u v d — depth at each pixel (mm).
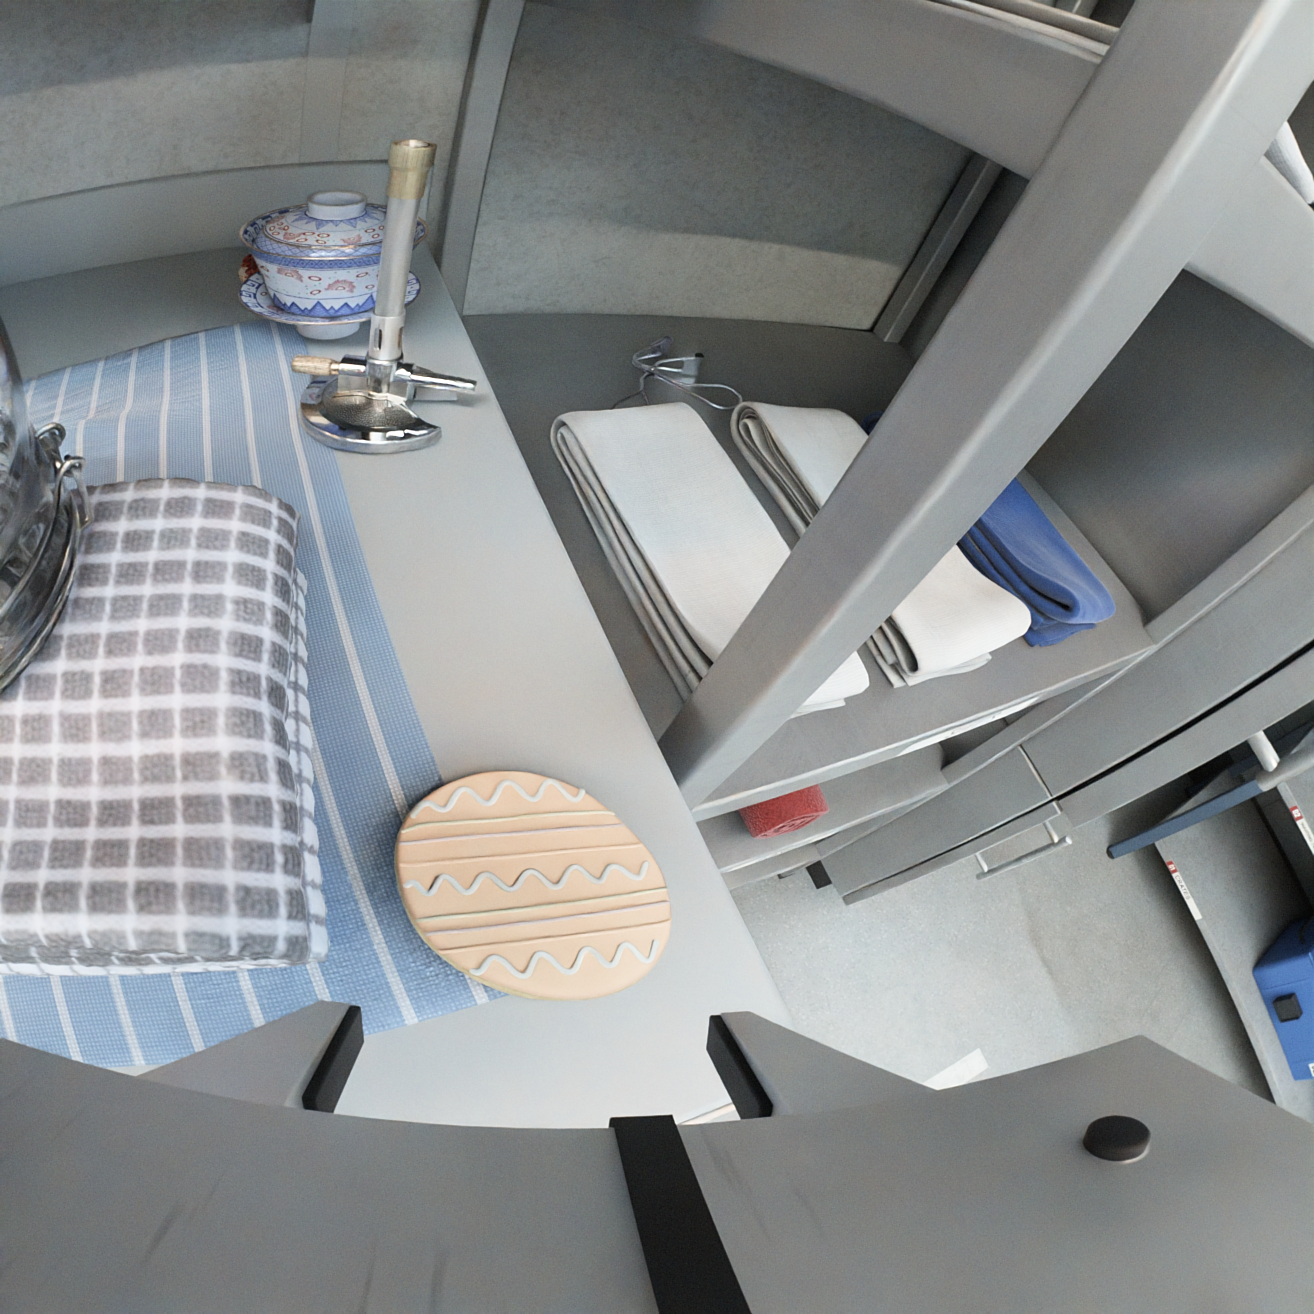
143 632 147
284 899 134
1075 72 76
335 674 239
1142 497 543
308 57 313
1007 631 406
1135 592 571
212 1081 67
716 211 556
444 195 452
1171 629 510
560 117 428
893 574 165
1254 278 101
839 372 656
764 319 700
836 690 360
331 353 353
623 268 587
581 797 226
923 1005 1084
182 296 364
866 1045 1020
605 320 610
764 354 639
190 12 247
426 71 358
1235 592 475
